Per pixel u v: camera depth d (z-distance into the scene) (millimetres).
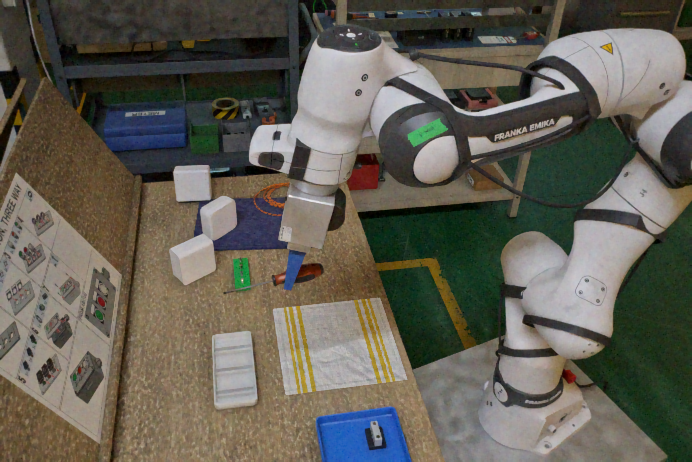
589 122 763
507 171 3367
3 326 965
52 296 1111
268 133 807
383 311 1345
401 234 2900
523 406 1165
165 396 1154
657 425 2114
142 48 2298
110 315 1253
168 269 1431
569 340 971
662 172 914
